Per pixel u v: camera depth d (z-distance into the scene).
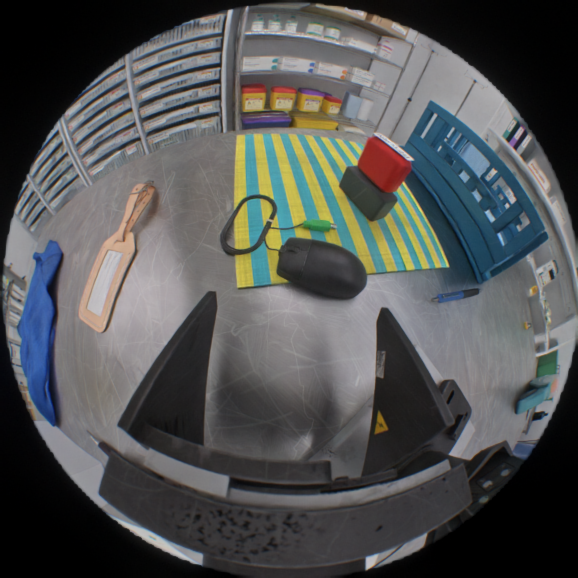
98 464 0.051
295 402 0.125
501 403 0.136
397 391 0.068
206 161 0.199
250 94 0.845
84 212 0.151
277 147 0.219
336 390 0.132
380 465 0.057
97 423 0.079
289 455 0.109
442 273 0.188
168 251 0.150
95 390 0.093
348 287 0.139
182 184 0.180
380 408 0.078
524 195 0.073
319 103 1.029
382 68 0.766
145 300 0.133
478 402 0.136
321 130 0.268
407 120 1.366
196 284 0.145
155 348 0.122
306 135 0.245
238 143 0.215
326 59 0.748
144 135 0.788
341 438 0.108
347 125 1.384
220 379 0.124
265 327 0.141
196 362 0.075
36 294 0.078
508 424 0.117
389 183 0.143
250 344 0.136
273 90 0.861
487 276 0.179
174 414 0.052
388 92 1.098
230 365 0.128
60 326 0.099
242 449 0.106
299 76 0.955
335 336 0.146
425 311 0.166
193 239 0.158
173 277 0.143
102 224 0.150
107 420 0.086
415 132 0.213
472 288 0.193
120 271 0.133
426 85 0.744
